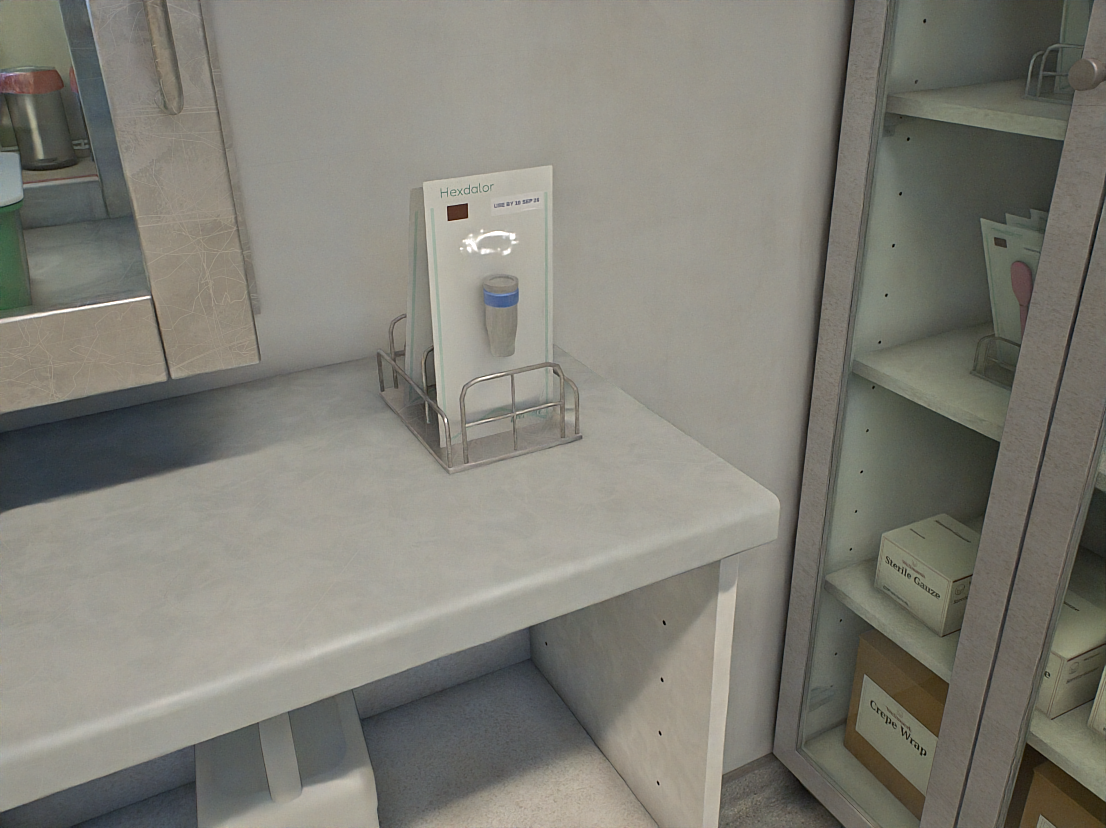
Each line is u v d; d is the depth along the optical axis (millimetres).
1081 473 899
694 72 976
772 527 676
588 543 624
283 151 817
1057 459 919
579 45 906
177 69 516
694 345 1118
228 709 521
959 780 1137
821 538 1271
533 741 1028
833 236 1121
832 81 1064
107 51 535
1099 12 788
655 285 1058
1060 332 885
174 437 779
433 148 878
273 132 807
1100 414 868
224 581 596
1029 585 981
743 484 688
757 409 1208
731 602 742
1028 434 942
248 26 767
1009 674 1032
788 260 1136
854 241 1093
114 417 817
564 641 1040
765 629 1392
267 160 813
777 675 1450
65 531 654
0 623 563
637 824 927
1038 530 956
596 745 1021
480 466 722
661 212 1024
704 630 762
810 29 1023
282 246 848
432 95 858
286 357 889
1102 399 863
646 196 1007
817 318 1196
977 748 1099
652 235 1030
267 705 532
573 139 941
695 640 779
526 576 594
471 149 896
